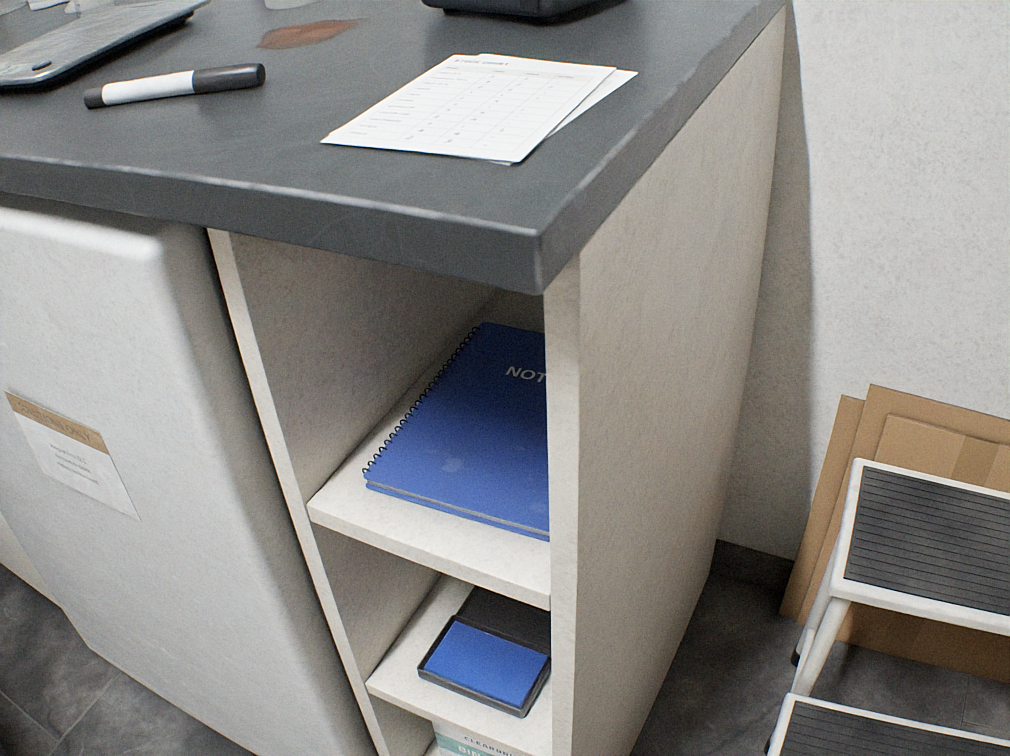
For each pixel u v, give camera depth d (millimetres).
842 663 1109
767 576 1221
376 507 589
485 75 463
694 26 546
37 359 607
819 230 881
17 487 842
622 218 400
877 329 914
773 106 773
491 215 324
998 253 784
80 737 1065
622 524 569
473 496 576
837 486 1044
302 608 685
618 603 635
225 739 1076
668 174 460
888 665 1092
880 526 809
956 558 762
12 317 590
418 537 564
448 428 633
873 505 835
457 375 684
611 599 605
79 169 425
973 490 837
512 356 700
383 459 611
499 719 710
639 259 444
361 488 605
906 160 783
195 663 870
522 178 350
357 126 410
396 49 530
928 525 803
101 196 429
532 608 805
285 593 656
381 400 660
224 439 547
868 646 1119
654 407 567
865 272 881
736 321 835
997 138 716
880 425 966
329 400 593
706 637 1176
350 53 532
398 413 669
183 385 511
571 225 339
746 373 1026
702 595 1239
